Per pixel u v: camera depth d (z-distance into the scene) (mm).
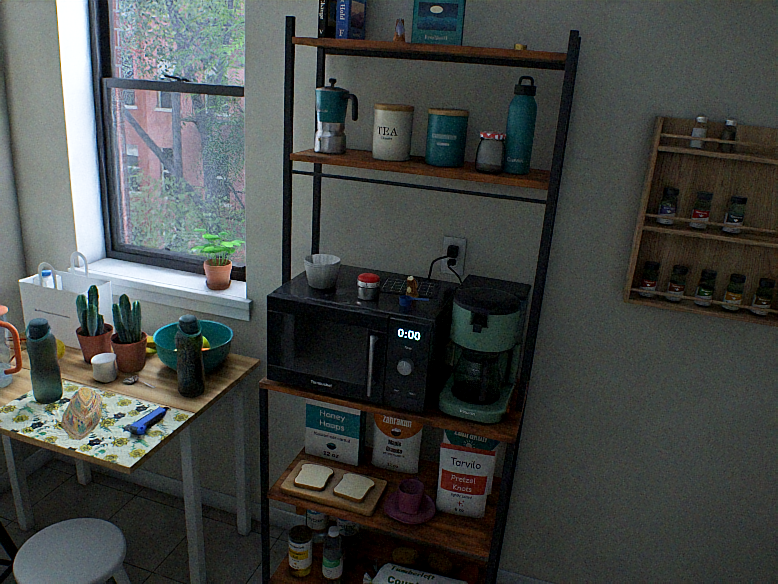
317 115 1722
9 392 1878
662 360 1833
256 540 2407
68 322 2168
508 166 1603
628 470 1971
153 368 2094
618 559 2079
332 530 1978
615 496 2012
